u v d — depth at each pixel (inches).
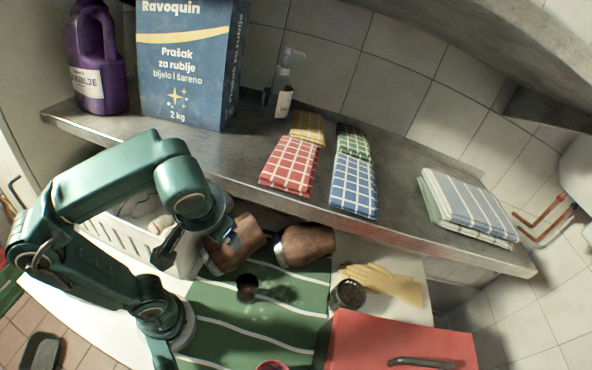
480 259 12.76
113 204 7.48
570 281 19.03
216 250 21.12
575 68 5.22
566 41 4.87
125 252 21.74
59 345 29.09
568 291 18.80
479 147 21.49
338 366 13.75
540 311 21.93
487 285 35.11
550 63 6.33
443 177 17.16
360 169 16.11
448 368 12.74
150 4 11.37
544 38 5.20
